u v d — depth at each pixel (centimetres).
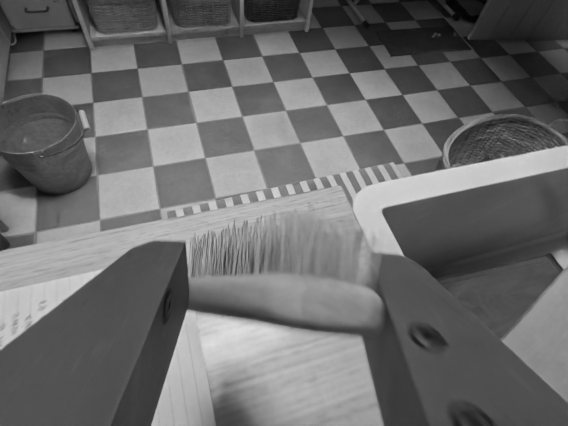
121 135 152.0
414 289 10.3
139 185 139.5
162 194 138.4
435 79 194.2
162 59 180.8
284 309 8.1
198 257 13.9
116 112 158.7
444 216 40.8
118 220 130.6
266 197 141.8
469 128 139.2
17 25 173.5
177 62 180.7
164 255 10.8
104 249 28.2
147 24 179.6
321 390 24.4
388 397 9.1
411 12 229.3
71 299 9.1
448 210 39.7
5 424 6.4
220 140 155.9
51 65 170.6
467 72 200.5
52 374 7.3
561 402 7.5
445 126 174.9
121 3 167.8
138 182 140.2
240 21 189.6
